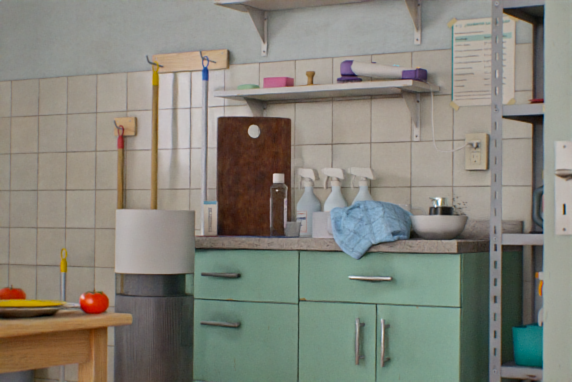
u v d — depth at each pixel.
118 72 4.812
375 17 4.231
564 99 2.577
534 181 3.898
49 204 4.976
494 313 3.623
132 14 4.783
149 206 4.713
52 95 4.982
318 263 3.768
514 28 3.961
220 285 3.954
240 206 4.217
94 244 4.850
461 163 4.048
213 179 4.561
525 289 3.924
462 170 4.046
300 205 4.217
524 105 3.560
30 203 5.030
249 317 3.893
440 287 3.555
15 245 5.068
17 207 5.067
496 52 3.606
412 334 3.598
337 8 4.309
